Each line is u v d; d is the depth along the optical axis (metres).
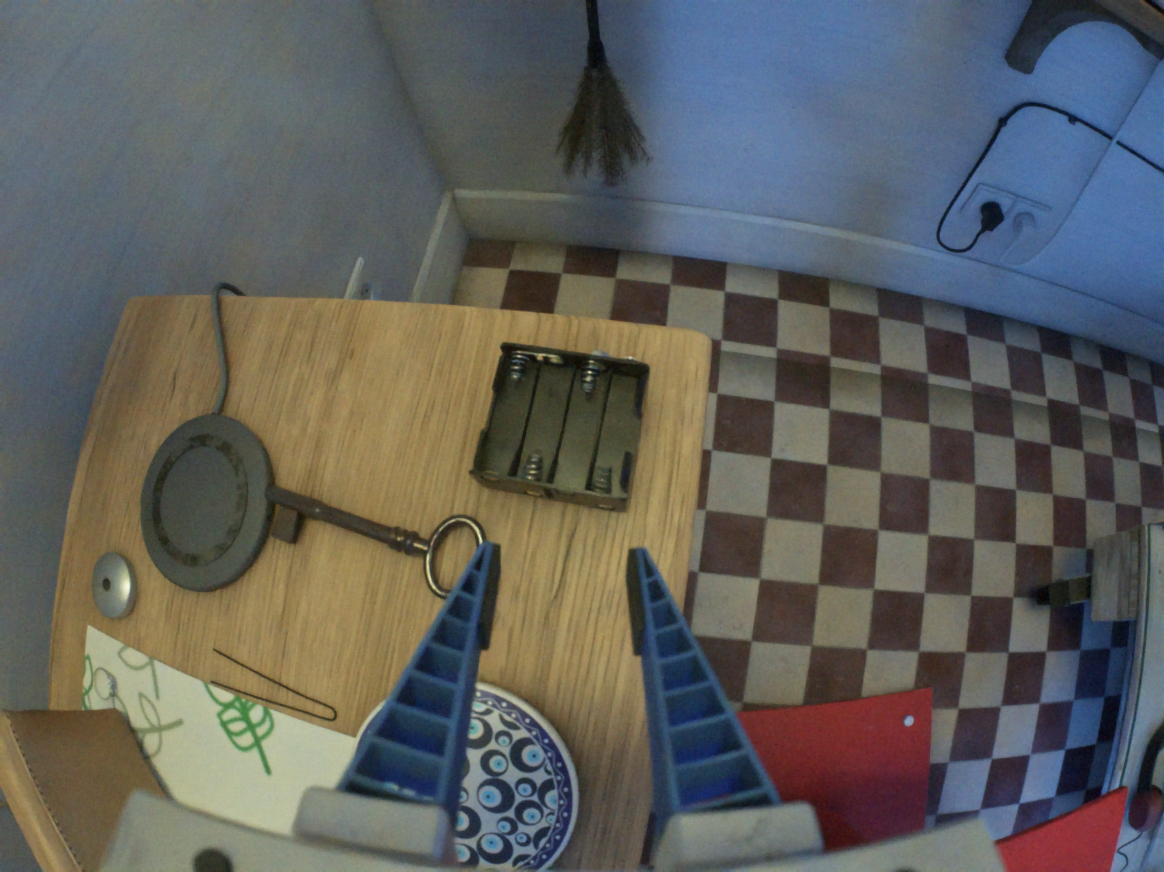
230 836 0.063
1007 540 0.915
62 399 0.322
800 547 0.947
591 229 1.070
